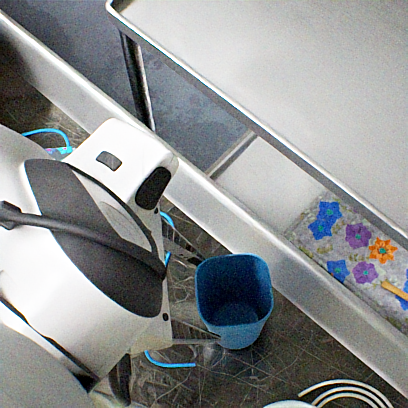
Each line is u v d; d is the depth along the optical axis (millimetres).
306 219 1551
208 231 843
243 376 780
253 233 813
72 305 414
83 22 2001
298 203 1569
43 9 2023
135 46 1091
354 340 782
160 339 605
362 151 895
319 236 1535
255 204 1572
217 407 768
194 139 1852
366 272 1502
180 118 1876
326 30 964
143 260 433
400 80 931
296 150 878
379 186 876
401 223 858
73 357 418
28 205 434
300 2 982
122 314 424
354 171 885
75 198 436
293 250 796
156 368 786
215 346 793
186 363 787
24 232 421
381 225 853
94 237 415
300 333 795
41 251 416
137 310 429
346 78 935
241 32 966
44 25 2002
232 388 775
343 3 980
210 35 966
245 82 937
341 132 905
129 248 424
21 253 418
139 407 695
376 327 764
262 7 981
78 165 576
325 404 766
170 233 700
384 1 979
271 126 912
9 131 489
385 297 1481
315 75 938
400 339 755
